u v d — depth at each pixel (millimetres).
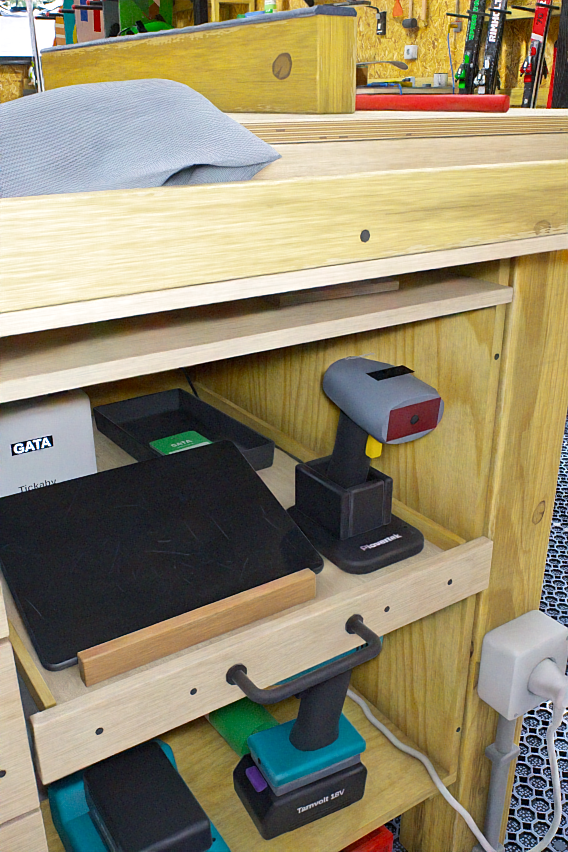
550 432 728
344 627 641
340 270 377
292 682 574
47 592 605
